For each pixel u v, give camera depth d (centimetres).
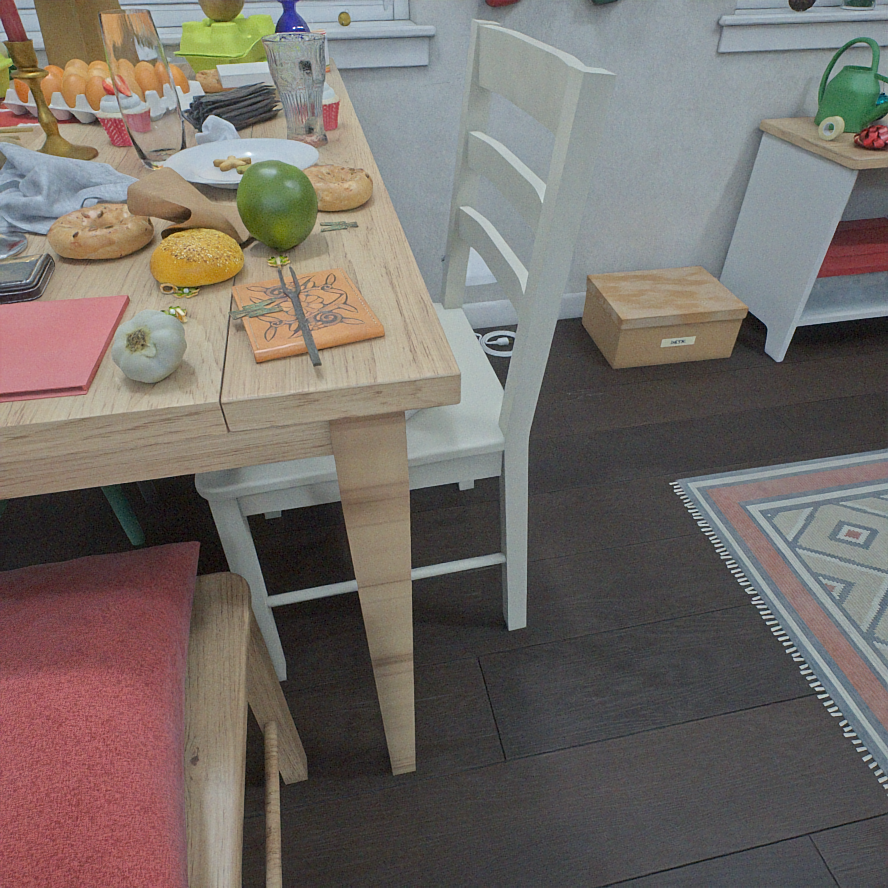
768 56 162.9
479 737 97.9
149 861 37.5
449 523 132.7
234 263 52.4
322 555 126.2
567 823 88.6
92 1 105.0
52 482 49.0
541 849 86.1
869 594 117.5
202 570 123.4
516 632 112.3
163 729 44.8
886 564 122.9
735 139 175.3
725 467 145.7
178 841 39.8
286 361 43.5
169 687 47.9
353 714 100.9
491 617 114.8
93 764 40.4
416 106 153.6
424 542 128.7
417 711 101.2
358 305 47.9
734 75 164.2
